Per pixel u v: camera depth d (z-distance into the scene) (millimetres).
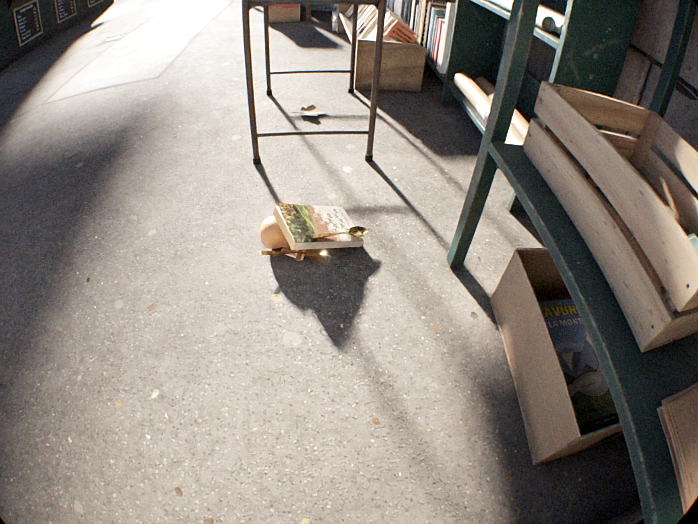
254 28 2167
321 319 710
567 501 452
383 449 543
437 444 548
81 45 2443
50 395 538
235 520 447
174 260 792
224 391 599
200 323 689
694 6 332
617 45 588
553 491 470
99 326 660
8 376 541
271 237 777
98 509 413
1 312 644
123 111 1325
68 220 871
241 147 1106
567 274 395
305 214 799
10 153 1162
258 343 668
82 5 3813
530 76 1036
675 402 254
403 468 521
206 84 1470
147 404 565
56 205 915
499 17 1115
